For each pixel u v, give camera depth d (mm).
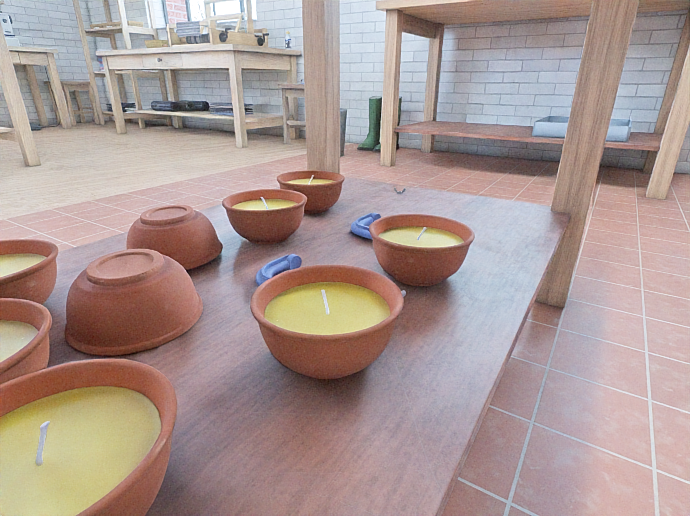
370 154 2882
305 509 261
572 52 2434
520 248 675
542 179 2176
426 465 292
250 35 3284
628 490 516
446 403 348
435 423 327
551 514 486
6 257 497
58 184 1995
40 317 350
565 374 720
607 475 535
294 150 3027
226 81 3930
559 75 2505
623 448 575
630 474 537
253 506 263
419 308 494
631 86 2341
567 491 514
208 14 3454
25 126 2333
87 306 397
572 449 573
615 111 2417
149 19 4233
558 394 674
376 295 415
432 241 558
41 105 4396
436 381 373
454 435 317
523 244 692
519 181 2128
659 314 910
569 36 2417
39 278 446
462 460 304
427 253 496
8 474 225
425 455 299
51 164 2461
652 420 623
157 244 564
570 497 507
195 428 321
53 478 223
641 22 2230
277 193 748
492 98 2745
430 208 885
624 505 497
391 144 2420
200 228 597
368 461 294
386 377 378
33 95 4339
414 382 372
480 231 751
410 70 2972
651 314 910
